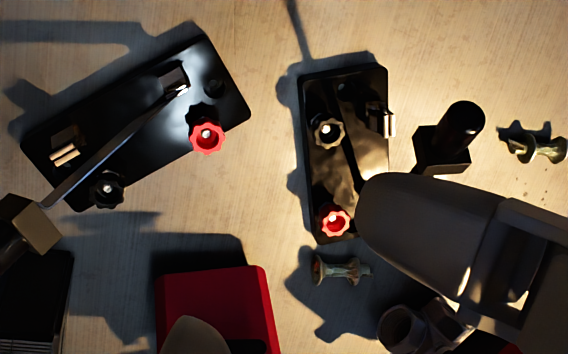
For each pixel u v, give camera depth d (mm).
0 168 264
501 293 114
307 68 278
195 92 259
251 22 261
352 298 361
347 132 289
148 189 289
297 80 279
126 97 253
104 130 257
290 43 270
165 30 253
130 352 337
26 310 244
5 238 178
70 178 205
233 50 265
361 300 363
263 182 303
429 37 287
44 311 247
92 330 322
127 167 269
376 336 383
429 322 355
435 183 116
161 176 287
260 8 259
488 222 104
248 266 303
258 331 279
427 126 215
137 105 256
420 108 305
